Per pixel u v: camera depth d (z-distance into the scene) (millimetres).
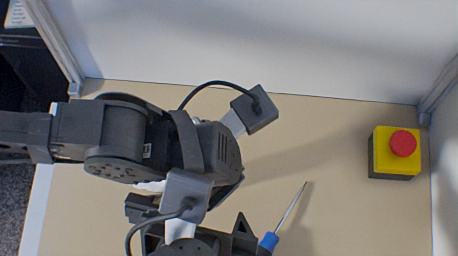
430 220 743
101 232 735
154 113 532
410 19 598
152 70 790
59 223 739
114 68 795
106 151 464
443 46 645
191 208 442
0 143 469
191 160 486
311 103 817
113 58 764
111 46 730
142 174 491
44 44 1165
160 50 729
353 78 753
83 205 750
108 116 478
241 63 744
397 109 813
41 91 1430
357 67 721
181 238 461
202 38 689
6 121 471
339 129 800
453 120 697
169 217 420
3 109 1498
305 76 762
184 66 769
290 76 767
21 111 1612
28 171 1533
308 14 613
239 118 568
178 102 816
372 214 747
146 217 545
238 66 753
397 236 734
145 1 618
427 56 672
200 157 491
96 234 733
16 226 1466
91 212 746
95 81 831
